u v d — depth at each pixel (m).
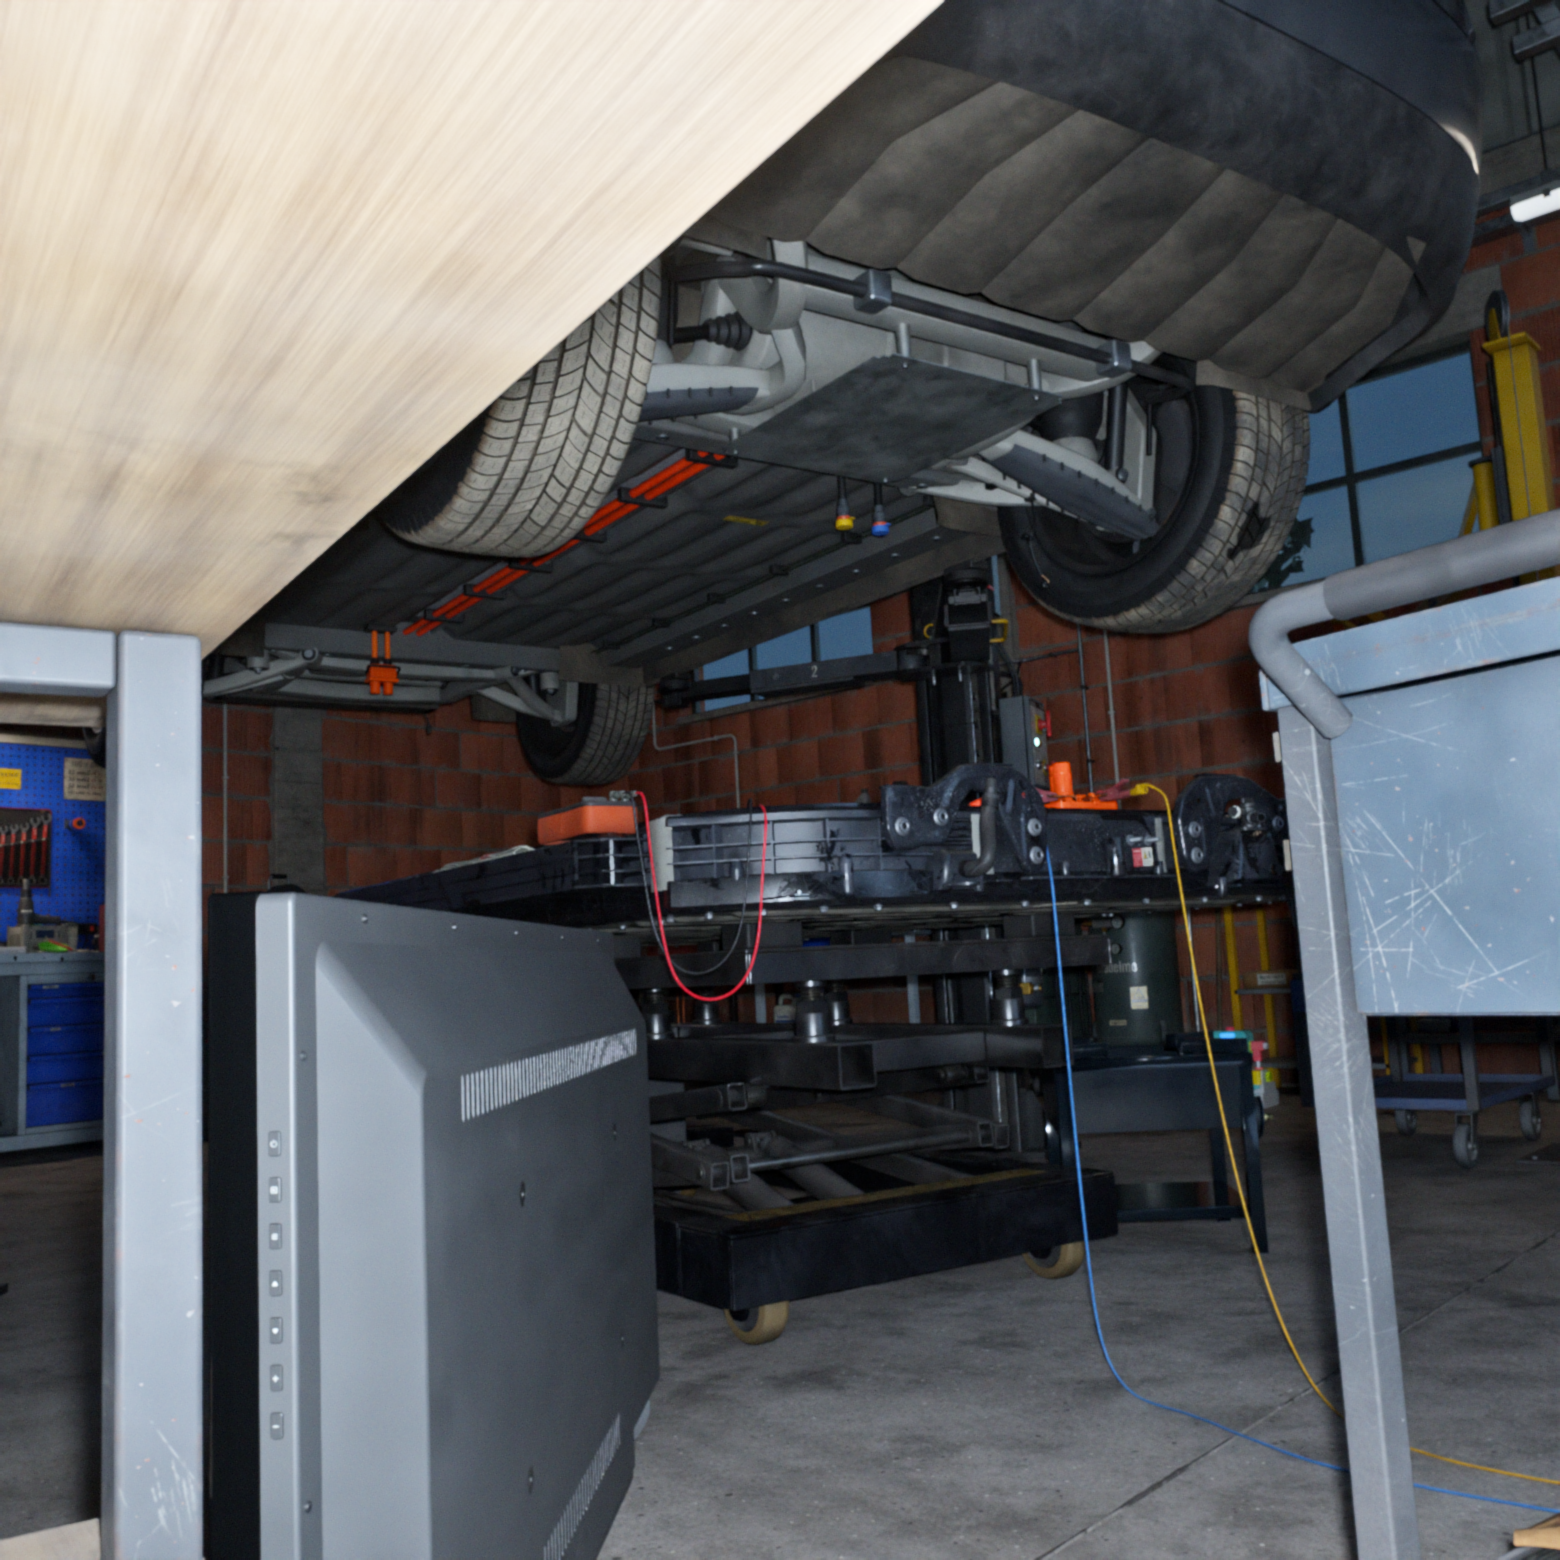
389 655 4.939
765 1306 2.512
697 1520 1.756
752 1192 3.044
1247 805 2.525
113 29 0.285
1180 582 3.243
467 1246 0.926
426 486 2.404
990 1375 2.304
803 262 2.482
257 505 0.566
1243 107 2.280
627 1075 1.570
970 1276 3.032
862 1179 3.660
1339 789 1.038
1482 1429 1.936
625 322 2.263
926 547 4.096
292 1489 0.758
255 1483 0.758
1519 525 0.810
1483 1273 2.824
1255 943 6.837
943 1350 2.466
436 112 0.318
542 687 5.400
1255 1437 1.950
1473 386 6.452
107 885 0.745
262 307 0.404
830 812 2.125
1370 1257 0.995
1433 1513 1.663
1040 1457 1.915
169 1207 0.713
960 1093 5.017
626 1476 1.427
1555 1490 1.713
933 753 5.161
